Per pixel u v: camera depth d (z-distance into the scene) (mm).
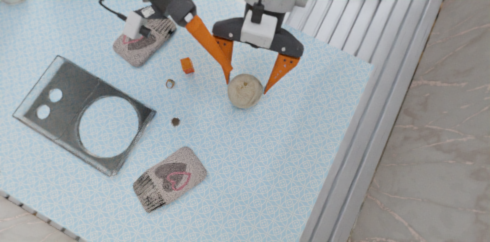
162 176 336
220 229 343
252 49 393
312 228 346
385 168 345
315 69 387
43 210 347
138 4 408
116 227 343
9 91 379
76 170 357
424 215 248
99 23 401
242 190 353
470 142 239
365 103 381
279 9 190
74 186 353
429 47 388
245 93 310
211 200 350
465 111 262
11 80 382
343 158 376
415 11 410
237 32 234
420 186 271
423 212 251
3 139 365
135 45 371
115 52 392
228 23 231
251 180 355
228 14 405
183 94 379
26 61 388
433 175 261
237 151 363
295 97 379
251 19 164
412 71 391
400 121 366
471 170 224
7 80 382
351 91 381
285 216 346
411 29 404
